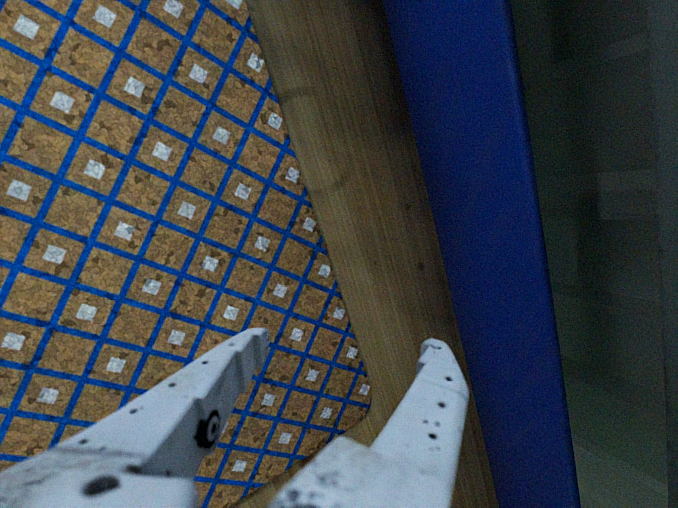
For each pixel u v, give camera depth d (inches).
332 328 9.03
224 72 7.17
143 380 7.30
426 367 3.62
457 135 8.15
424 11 7.61
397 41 8.61
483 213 8.39
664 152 5.85
